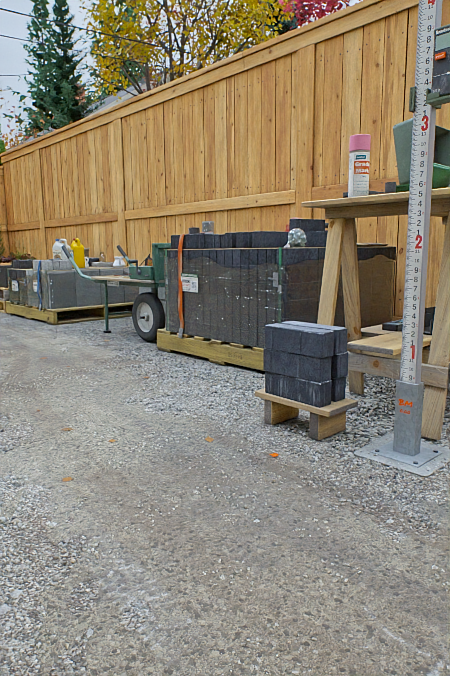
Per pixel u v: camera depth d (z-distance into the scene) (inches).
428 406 63.57
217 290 105.18
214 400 81.17
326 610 33.69
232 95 153.69
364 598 34.81
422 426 64.07
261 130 146.83
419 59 51.91
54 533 43.35
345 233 76.80
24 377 97.42
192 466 56.41
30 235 279.85
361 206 70.99
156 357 115.27
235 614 33.43
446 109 107.99
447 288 62.22
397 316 122.34
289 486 51.36
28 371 102.37
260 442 63.27
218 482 52.46
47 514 46.58
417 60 52.07
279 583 36.49
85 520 45.40
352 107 124.33
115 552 40.51
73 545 41.66
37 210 268.94
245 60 147.23
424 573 37.39
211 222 153.78
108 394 85.23
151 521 45.00
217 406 78.05
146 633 31.88
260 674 28.69
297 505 47.51
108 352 120.57
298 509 46.78
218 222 165.30
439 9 50.29
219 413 74.68
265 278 94.89
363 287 108.36
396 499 48.59
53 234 258.10
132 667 29.30
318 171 134.04
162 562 39.12
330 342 62.37
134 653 30.32
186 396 83.28
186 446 62.17
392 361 66.62
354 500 48.50
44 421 72.06
